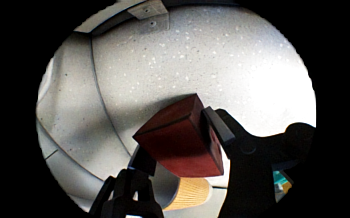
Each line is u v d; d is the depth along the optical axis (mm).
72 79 66
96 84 102
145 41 62
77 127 83
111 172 142
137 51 69
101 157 123
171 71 74
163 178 166
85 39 58
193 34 51
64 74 54
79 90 80
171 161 63
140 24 50
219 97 76
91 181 97
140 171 51
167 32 54
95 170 105
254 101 67
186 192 94
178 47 60
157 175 164
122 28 55
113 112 129
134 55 72
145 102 100
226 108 79
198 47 57
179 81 78
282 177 52
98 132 120
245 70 56
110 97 112
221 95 74
